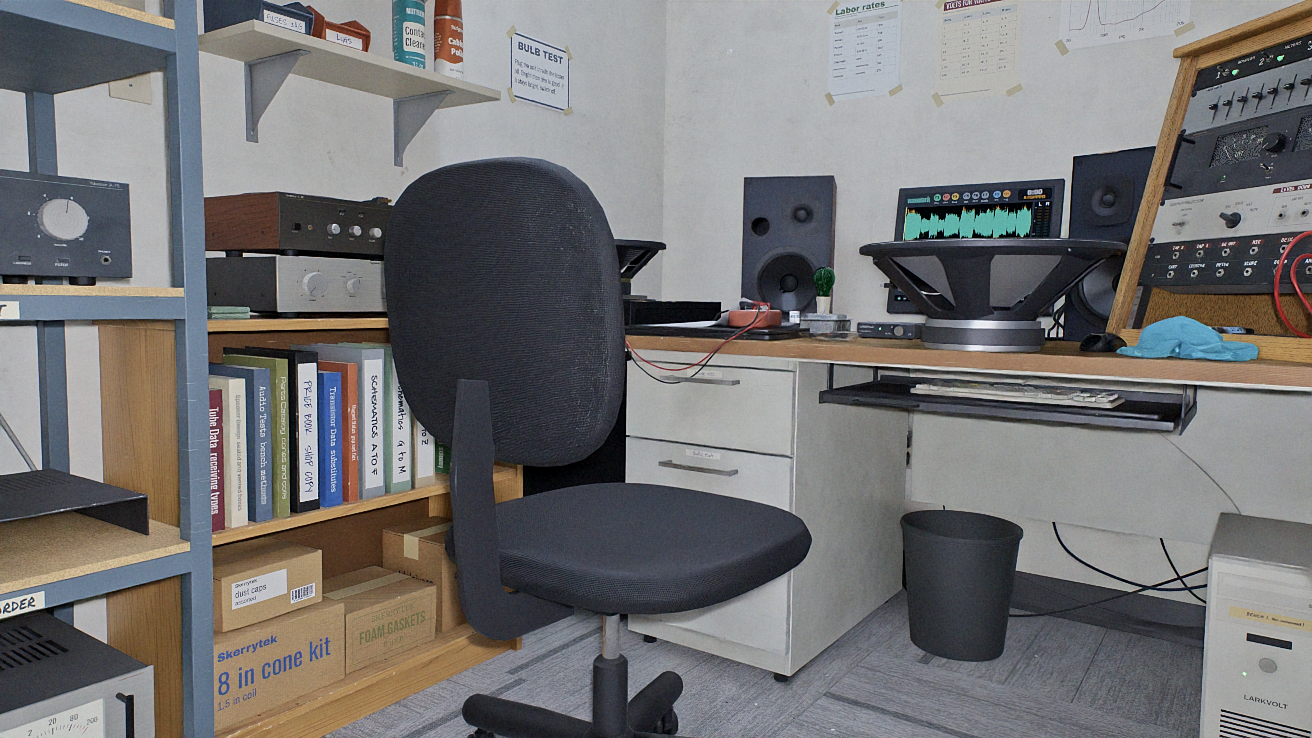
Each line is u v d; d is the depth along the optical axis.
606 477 2.187
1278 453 1.933
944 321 1.612
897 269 1.618
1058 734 1.692
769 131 2.728
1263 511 1.954
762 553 1.201
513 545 1.194
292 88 1.834
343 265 1.625
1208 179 1.672
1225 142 1.664
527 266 1.022
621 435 2.152
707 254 2.882
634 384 2.018
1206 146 1.698
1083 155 2.019
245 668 1.518
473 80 2.241
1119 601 2.236
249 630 1.534
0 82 1.357
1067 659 2.046
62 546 1.186
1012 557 2.009
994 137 2.349
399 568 1.983
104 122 1.550
